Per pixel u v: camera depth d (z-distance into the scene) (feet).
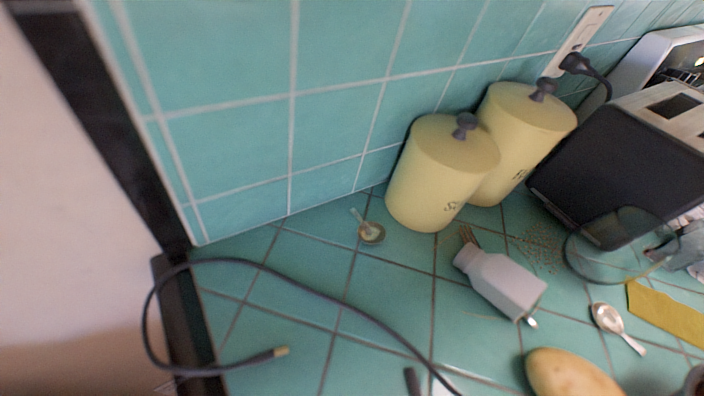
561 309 1.274
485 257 1.211
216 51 0.679
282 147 1.018
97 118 0.648
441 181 1.147
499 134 1.286
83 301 1.134
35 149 0.667
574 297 1.322
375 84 1.018
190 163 0.874
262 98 0.838
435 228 1.397
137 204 0.874
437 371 1.023
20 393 1.395
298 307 1.111
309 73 0.849
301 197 1.310
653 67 1.899
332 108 0.999
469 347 1.111
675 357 1.209
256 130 0.906
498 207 1.622
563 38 1.436
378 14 0.820
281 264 1.213
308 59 0.814
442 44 1.039
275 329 1.050
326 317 1.103
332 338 1.064
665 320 1.307
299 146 1.057
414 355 1.064
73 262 0.966
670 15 1.904
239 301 1.098
